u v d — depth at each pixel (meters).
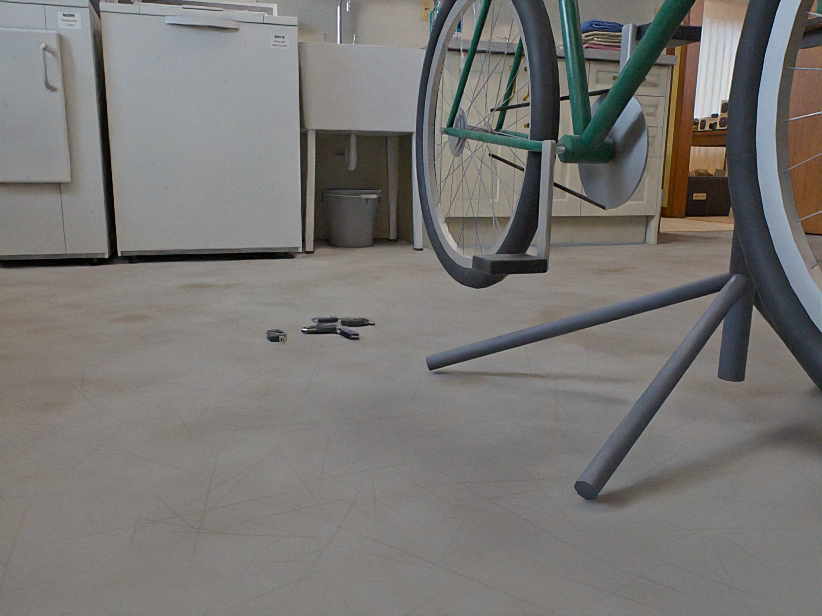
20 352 1.332
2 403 1.047
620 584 0.609
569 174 3.223
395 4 3.399
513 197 3.157
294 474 0.819
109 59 2.384
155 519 0.710
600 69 3.164
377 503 0.751
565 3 1.032
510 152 3.107
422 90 1.635
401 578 0.614
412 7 3.428
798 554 0.660
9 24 2.239
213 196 2.581
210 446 0.897
